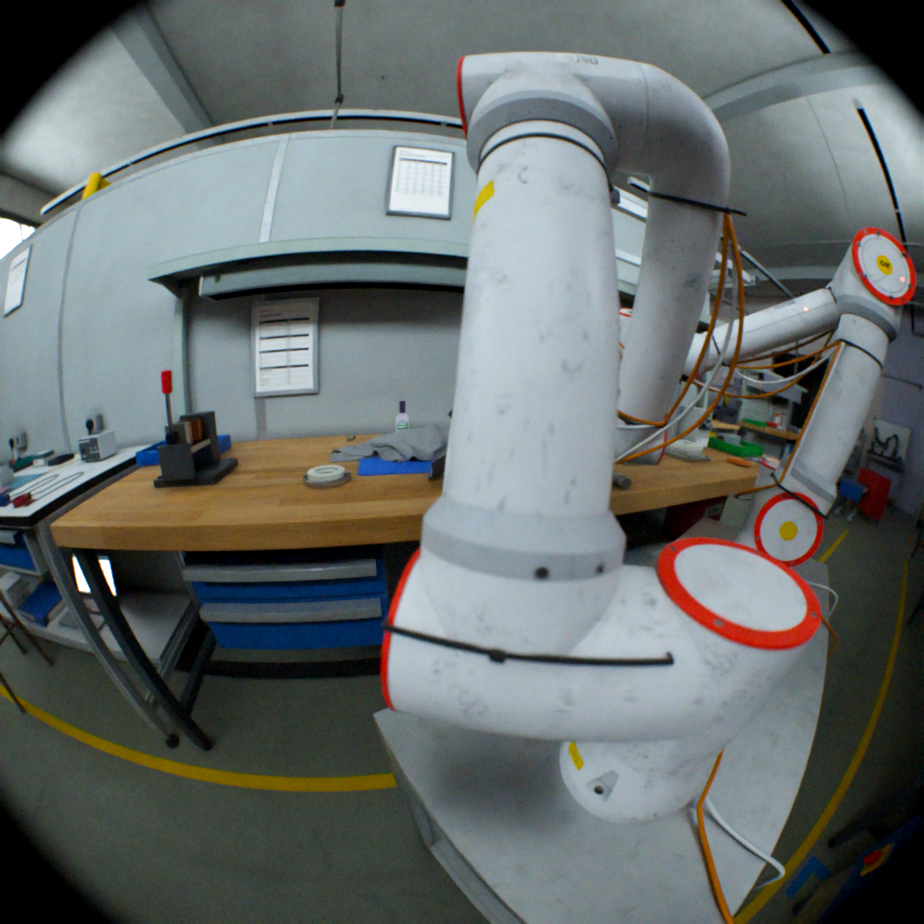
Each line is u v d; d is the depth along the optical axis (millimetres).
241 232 764
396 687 143
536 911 81
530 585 128
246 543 446
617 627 137
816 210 1590
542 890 98
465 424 155
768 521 346
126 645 435
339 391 1060
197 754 565
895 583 1052
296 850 393
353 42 873
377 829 523
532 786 194
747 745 177
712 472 834
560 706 127
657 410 354
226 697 834
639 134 134
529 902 89
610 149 139
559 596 128
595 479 143
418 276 851
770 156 1283
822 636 274
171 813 316
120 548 365
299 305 918
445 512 156
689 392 1534
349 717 898
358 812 566
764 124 921
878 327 169
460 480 157
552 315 132
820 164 890
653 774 139
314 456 823
